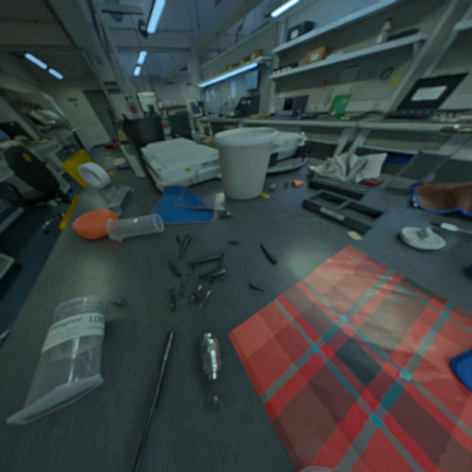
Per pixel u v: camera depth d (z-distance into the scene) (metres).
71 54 5.503
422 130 1.095
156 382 0.157
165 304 0.232
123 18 3.114
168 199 0.502
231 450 0.129
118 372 0.176
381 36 1.347
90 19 2.885
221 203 0.455
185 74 7.397
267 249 0.288
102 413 0.152
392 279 0.228
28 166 1.481
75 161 1.182
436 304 0.198
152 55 6.502
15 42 2.725
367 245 0.283
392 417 0.134
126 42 3.324
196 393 0.157
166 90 7.457
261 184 0.442
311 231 0.326
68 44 2.996
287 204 0.416
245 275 0.258
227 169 0.397
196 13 3.250
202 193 0.519
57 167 3.996
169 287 0.254
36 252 1.622
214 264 0.282
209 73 3.890
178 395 0.157
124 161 1.000
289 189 0.483
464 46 1.117
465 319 0.183
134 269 0.291
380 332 0.181
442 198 0.342
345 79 1.740
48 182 1.660
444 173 1.451
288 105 2.121
